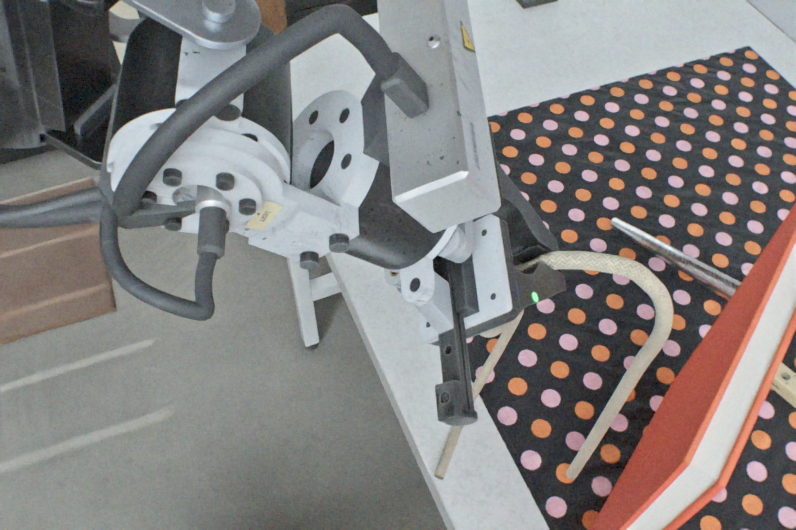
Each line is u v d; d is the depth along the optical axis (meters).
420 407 0.650
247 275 1.689
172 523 1.343
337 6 0.181
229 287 1.669
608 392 0.658
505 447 0.627
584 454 0.522
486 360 0.678
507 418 0.643
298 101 0.893
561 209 0.789
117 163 0.203
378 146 0.238
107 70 0.253
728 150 0.848
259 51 0.176
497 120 0.873
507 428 0.637
